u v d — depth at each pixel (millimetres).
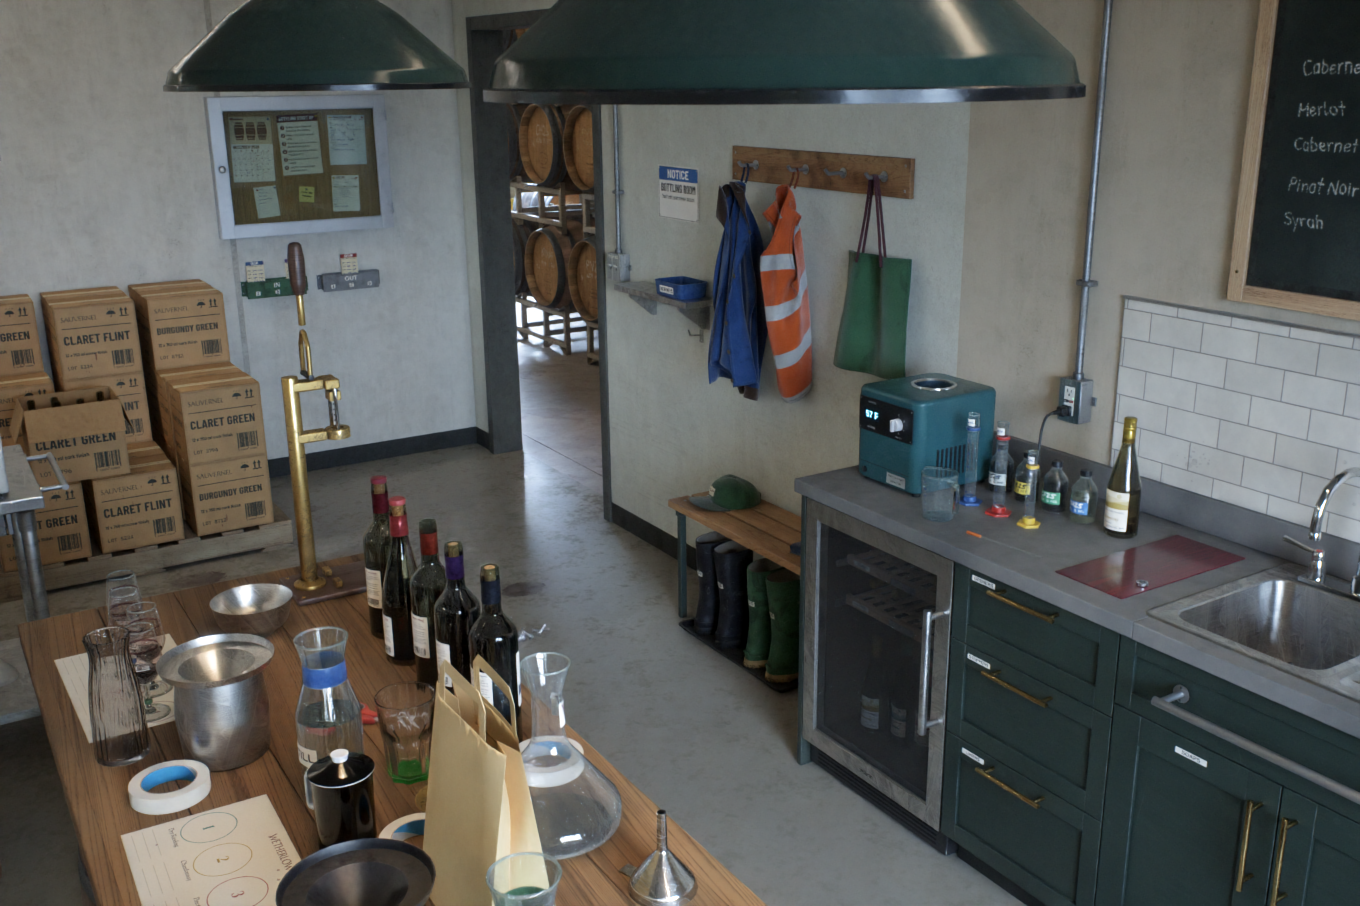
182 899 1629
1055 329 3464
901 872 3316
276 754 1981
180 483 5589
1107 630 2721
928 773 3316
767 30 589
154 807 1817
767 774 3785
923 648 3158
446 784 1562
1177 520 3196
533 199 14772
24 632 2426
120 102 5839
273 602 2466
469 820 1506
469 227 6818
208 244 6192
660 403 5369
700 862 1700
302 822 1799
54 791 3728
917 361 3959
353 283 6579
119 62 5799
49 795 3707
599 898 1628
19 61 5588
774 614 4282
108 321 5508
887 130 3907
